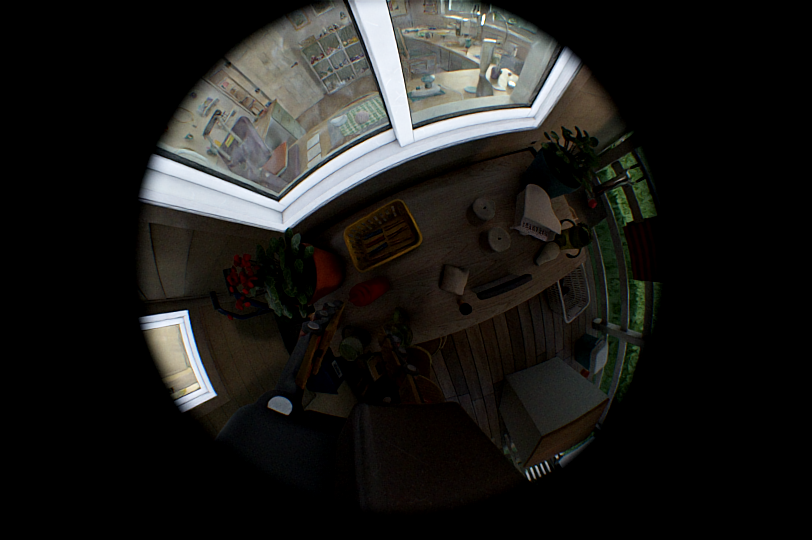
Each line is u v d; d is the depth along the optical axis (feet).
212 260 0.933
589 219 1.698
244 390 1.422
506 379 3.191
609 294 2.355
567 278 3.084
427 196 1.449
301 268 0.852
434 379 3.899
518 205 1.051
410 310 1.430
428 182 1.454
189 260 0.660
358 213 1.605
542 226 0.953
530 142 1.088
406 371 0.286
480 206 1.122
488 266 1.290
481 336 3.704
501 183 1.280
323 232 1.700
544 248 1.075
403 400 0.224
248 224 0.913
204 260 0.837
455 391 3.708
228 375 1.302
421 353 2.386
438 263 1.397
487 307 1.268
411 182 1.482
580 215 1.780
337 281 1.416
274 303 0.778
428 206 1.443
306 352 0.172
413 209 1.474
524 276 0.930
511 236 1.246
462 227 1.362
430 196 1.443
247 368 1.795
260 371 2.052
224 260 1.104
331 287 1.323
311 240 1.739
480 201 1.126
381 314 1.491
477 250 1.321
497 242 1.085
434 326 1.370
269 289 0.767
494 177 1.299
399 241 1.438
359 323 1.540
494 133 0.944
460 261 1.353
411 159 1.098
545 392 1.939
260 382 1.887
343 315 1.588
